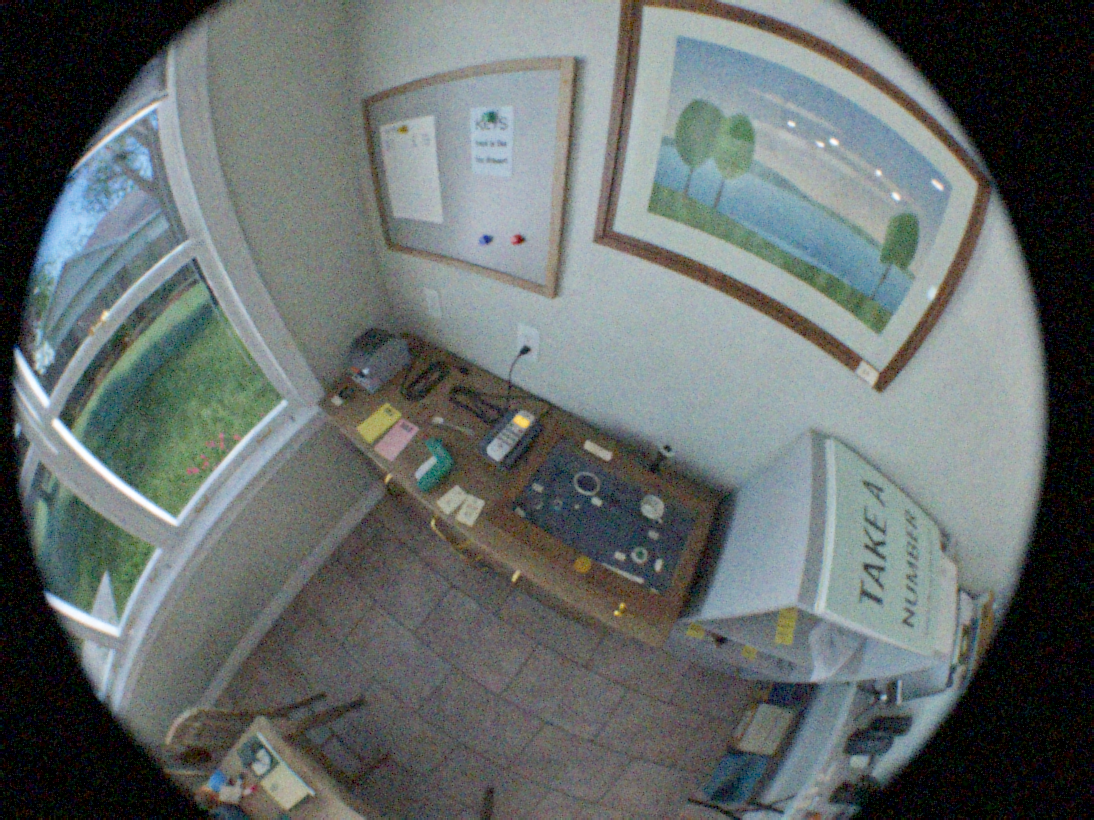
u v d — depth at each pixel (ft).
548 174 1.484
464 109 1.341
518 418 2.766
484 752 2.629
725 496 2.502
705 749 2.375
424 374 3.236
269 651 3.028
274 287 2.127
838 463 1.283
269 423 2.846
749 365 1.619
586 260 1.822
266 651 3.008
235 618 2.609
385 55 1.104
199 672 1.693
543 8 0.642
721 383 1.834
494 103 1.244
